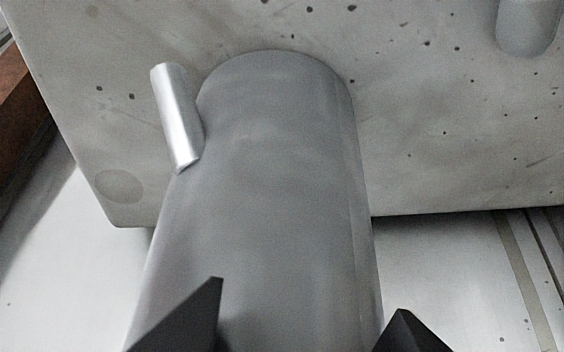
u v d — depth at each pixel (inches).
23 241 8.84
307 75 5.06
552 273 6.89
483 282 7.13
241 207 3.46
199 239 3.31
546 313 6.40
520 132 6.24
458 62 5.55
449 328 6.60
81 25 5.32
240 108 4.49
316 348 2.67
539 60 5.47
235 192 3.59
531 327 6.43
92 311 7.44
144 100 6.05
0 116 9.14
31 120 10.16
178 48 5.53
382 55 5.53
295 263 3.09
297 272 3.04
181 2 5.12
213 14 5.22
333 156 4.18
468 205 7.25
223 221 3.37
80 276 8.04
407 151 6.54
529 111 5.99
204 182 3.80
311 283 3.01
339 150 4.32
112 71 5.76
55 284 7.94
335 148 4.30
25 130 9.95
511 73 5.61
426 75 5.69
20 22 5.28
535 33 4.54
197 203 3.62
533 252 7.23
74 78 5.83
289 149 3.99
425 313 6.84
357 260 3.42
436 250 7.72
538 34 4.54
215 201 3.57
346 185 3.99
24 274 8.18
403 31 5.30
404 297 7.10
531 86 5.73
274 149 3.97
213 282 2.52
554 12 4.30
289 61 5.20
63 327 7.24
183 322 2.09
